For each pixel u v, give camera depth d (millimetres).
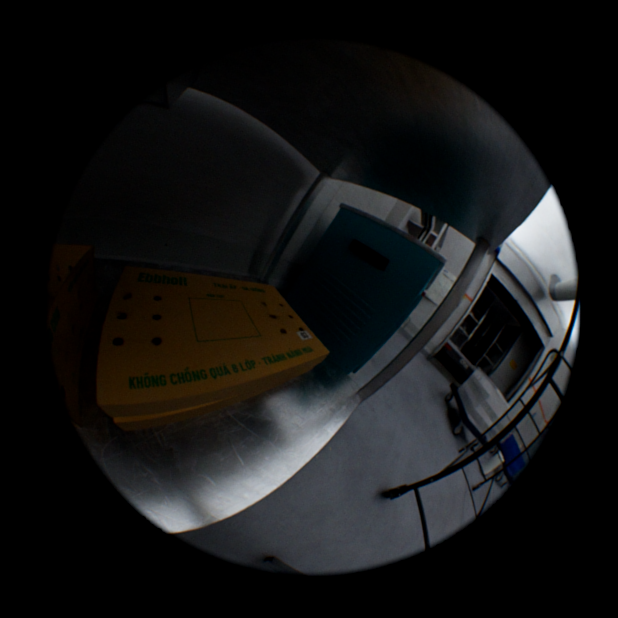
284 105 181
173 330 190
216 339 238
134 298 164
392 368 393
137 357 116
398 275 573
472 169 107
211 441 156
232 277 618
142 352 127
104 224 156
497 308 2446
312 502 220
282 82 93
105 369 64
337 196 826
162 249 418
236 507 78
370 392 426
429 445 590
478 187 129
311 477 303
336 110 165
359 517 178
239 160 401
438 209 309
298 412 298
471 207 192
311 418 300
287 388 341
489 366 2302
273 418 257
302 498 227
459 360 2812
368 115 146
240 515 116
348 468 370
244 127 301
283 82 93
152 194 266
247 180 484
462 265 2134
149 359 129
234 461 148
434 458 488
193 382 155
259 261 806
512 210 85
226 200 491
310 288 835
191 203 402
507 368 1718
